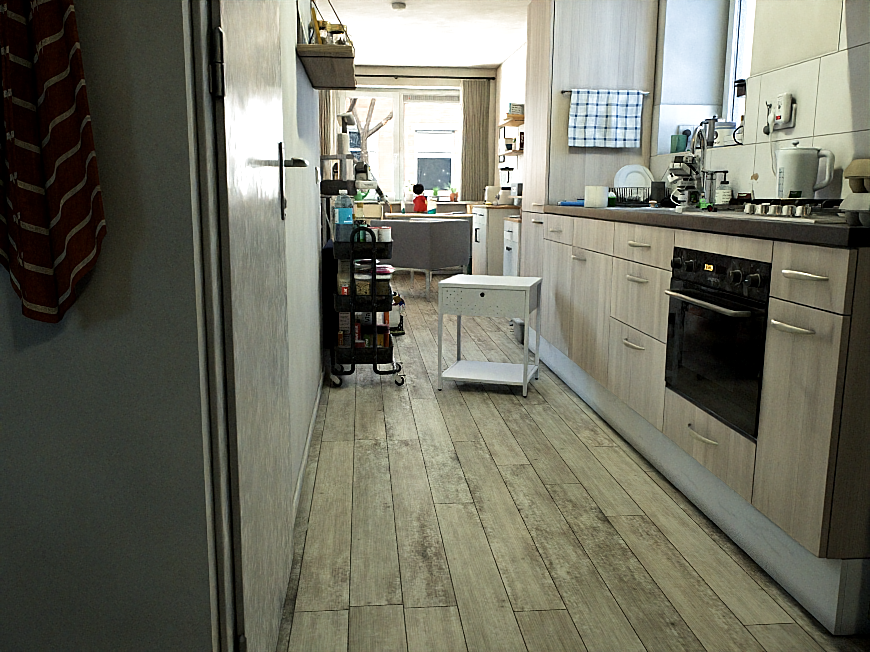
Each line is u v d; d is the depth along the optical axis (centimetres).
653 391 265.5
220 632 116.0
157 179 98.7
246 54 130.3
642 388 276.0
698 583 197.0
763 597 190.4
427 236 689.6
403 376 415.8
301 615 180.7
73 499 105.0
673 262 241.1
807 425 173.5
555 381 407.3
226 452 116.6
